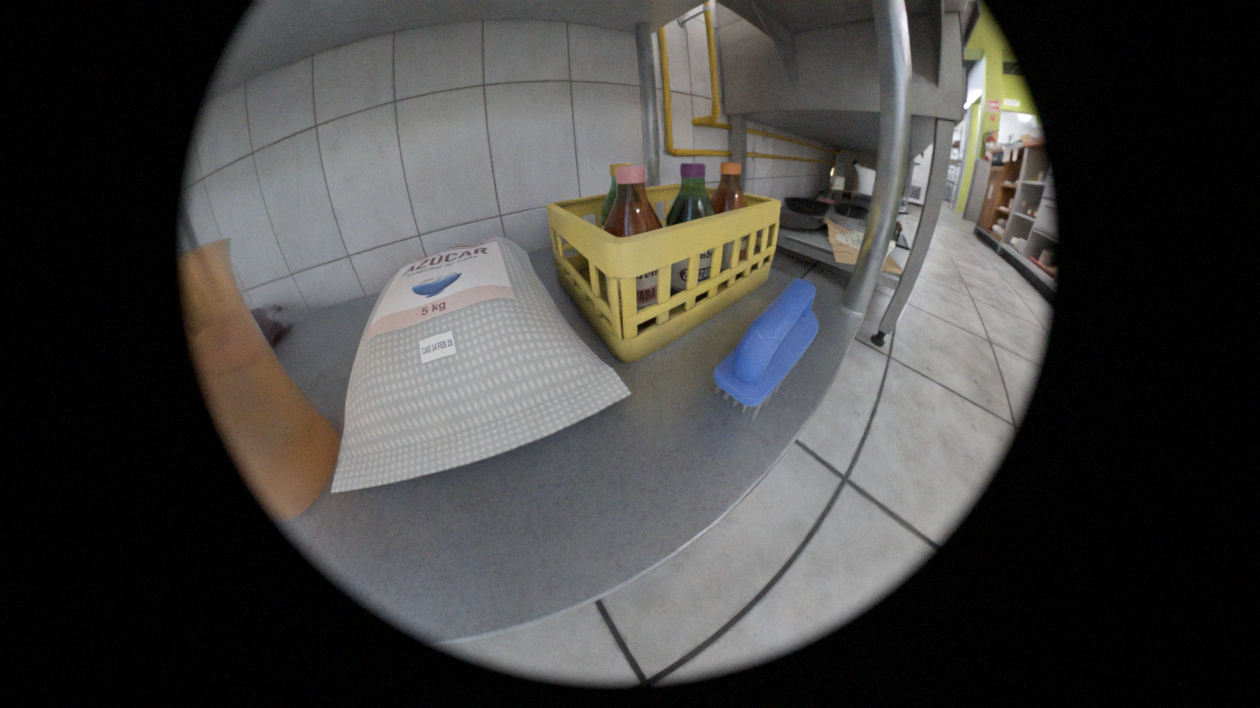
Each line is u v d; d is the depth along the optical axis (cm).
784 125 77.5
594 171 58.0
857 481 16.0
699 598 9.3
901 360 31.7
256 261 18.1
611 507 9.8
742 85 59.7
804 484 19.6
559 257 33.7
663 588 11.2
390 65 27.0
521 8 31.7
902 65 10.2
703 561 13.8
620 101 54.9
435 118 36.4
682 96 63.0
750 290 31.3
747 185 91.4
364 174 31.5
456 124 39.1
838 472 18.8
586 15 38.4
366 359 11.6
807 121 60.4
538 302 21.4
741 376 14.8
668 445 13.9
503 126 44.2
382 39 23.7
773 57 47.0
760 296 30.3
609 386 17.4
